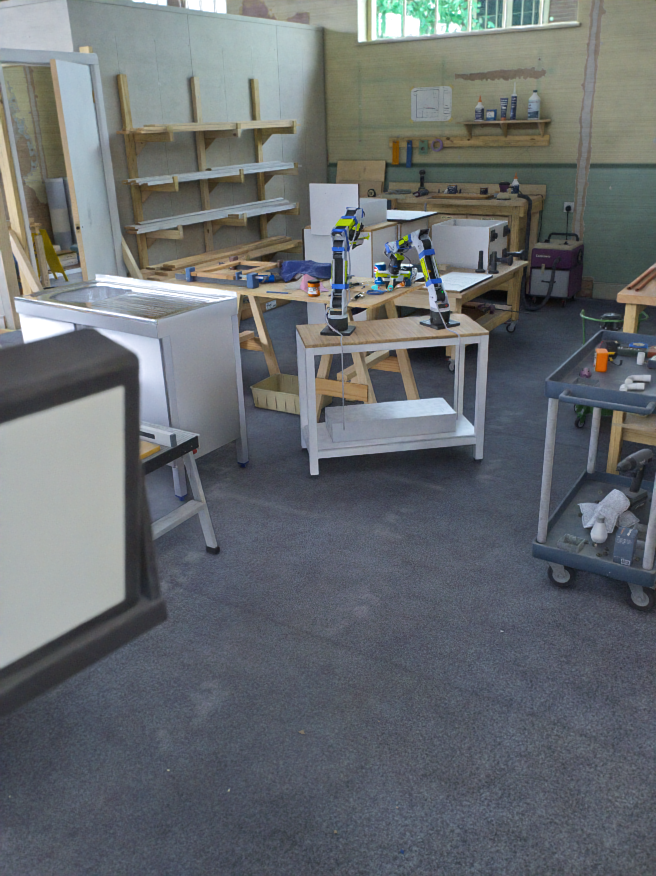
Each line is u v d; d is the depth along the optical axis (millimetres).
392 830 1892
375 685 2376
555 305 6903
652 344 2993
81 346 425
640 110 6404
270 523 3347
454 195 7006
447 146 7347
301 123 7602
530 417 4407
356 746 2148
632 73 6344
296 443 4160
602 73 6460
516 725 2203
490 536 3187
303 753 2130
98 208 5372
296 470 3842
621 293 3225
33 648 458
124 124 5725
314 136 7826
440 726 2208
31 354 409
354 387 4110
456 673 2415
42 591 444
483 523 3289
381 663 2470
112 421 431
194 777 2064
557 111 6746
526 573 2924
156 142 6050
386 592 2836
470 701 2298
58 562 444
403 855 1828
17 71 9139
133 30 5667
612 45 6352
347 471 3813
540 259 6762
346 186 5296
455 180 7438
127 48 5650
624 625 2612
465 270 5652
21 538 415
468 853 1827
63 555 445
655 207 6592
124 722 2262
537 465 3809
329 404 4708
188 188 6439
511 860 1807
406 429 3802
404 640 2574
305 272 4481
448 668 2438
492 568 2963
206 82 6396
